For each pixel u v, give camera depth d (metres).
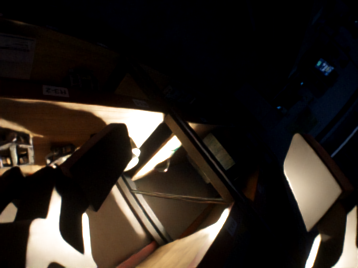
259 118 3.716
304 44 1.253
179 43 1.620
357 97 2.597
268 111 3.594
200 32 1.641
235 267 0.803
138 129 0.508
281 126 3.950
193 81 1.838
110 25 0.986
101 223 0.550
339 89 2.943
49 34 0.363
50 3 0.532
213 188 1.420
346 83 2.788
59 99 0.233
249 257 0.884
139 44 1.219
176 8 1.189
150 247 0.562
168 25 1.322
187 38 1.618
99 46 0.560
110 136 0.059
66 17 0.621
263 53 2.397
